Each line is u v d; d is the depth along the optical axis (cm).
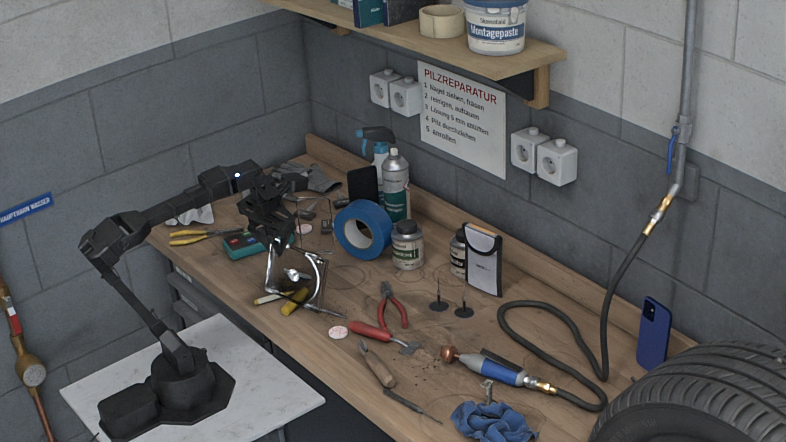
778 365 135.9
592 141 191.6
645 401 145.6
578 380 192.8
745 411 130.2
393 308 215.9
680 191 176.0
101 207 251.4
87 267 258.6
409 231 221.9
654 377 147.4
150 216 180.8
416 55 224.4
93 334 271.3
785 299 168.3
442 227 240.7
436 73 221.1
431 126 232.9
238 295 224.8
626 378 192.1
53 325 261.5
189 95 249.0
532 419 185.2
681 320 194.6
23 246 243.1
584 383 190.8
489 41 176.2
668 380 143.3
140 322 279.2
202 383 203.9
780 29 140.6
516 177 217.1
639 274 198.9
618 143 185.8
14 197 234.0
